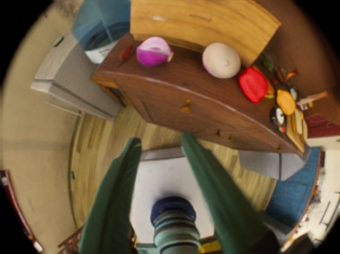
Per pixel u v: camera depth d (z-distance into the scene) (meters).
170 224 0.205
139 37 0.193
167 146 1.046
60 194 0.584
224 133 0.533
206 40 0.171
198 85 0.213
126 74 0.195
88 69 0.375
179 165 0.354
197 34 0.162
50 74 0.166
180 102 0.323
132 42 0.203
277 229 0.451
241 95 0.228
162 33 0.171
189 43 0.199
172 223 0.209
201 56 0.223
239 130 0.397
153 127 1.043
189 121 0.528
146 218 0.319
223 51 0.141
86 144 0.923
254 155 0.860
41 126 0.364
